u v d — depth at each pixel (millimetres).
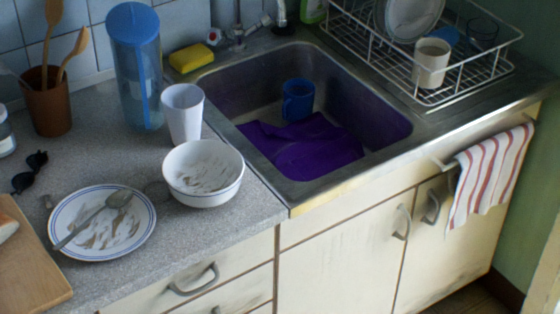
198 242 1423
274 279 1704
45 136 1643
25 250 1383
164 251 1406
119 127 1675
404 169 1721
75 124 1682
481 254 2234
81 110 1719
